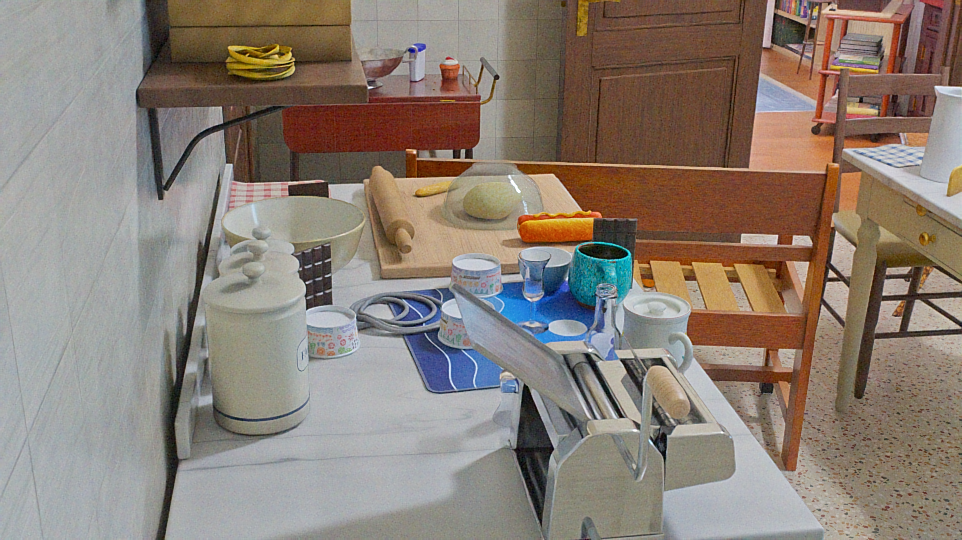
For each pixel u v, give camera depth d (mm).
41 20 753
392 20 4030
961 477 2886
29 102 710
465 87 3836
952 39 4425
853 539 2621
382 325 1611
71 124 836
